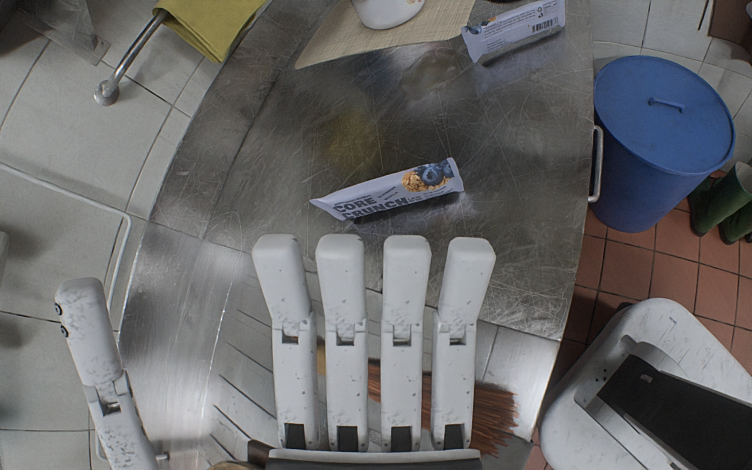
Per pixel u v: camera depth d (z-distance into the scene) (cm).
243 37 42.7
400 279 8.8
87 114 24.9
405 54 39.2
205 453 39.1
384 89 38.9
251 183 46.5
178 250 45.4
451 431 10.6
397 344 11.3
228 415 38.1
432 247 30.7
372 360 30.8
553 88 28.8
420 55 37.9
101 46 22.0
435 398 10.6
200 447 39.9
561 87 28.4
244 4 32.2
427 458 9.2
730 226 70.1
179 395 44.6
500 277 27.4
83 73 21.6
